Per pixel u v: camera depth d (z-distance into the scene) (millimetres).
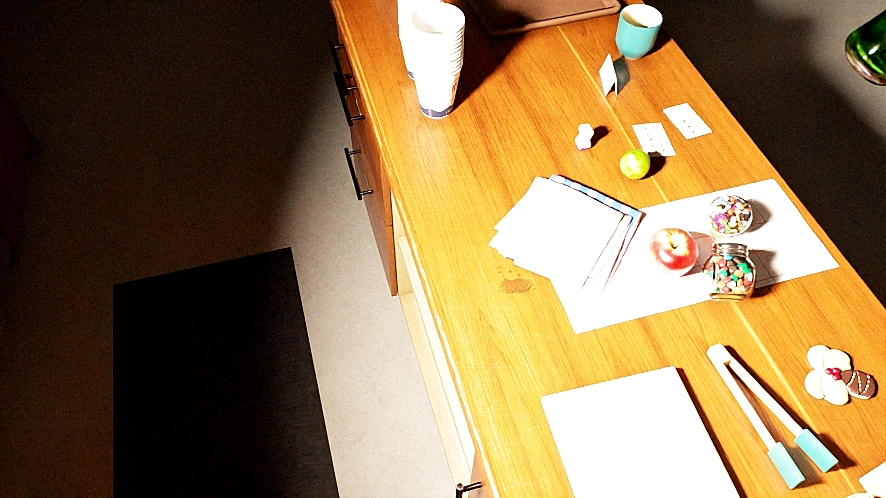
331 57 2840
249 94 2695
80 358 1994
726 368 963
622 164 1179
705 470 878
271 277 2170
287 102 2670
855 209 2382
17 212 2170
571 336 1014
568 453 889
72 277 2164
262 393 1931
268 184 2412
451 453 1721
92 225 2290
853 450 915
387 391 1946
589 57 1408
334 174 2445
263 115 2624
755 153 1248
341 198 2378
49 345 2018
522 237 1108
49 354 2000
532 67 1386
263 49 2865
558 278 1070
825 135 2603
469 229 1132
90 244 2242
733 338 1016
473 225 1138
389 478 1798
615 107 1318
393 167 1214
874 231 2324
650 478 871
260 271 2183
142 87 2710
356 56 1399
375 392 1944
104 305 2103
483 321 1027
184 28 2943
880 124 2644
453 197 1174
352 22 1468
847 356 990
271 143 2534
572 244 1093
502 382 967
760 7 3099
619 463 882
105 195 2370
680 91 1349
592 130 1212
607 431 908
